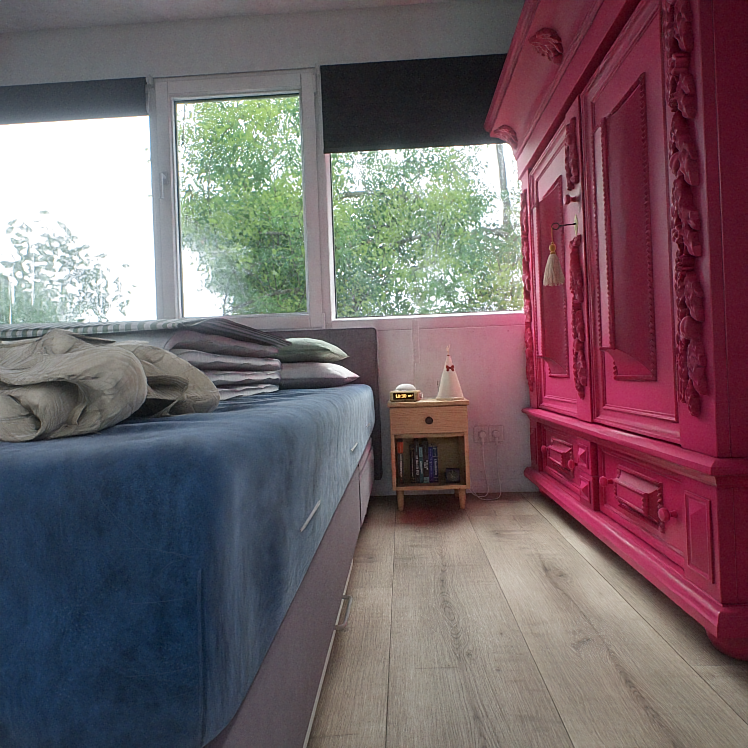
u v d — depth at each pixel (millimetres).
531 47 1914
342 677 1095
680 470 1190
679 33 1109
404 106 2673
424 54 2703
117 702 375
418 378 2693
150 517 373
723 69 1067
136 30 2773
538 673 1083
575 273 1824
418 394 2387
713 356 1067
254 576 518
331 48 2725
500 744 883
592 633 1236
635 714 945
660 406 1348
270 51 2740
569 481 2106
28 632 379
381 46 2714
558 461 2163
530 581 1550
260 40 2743
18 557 387
